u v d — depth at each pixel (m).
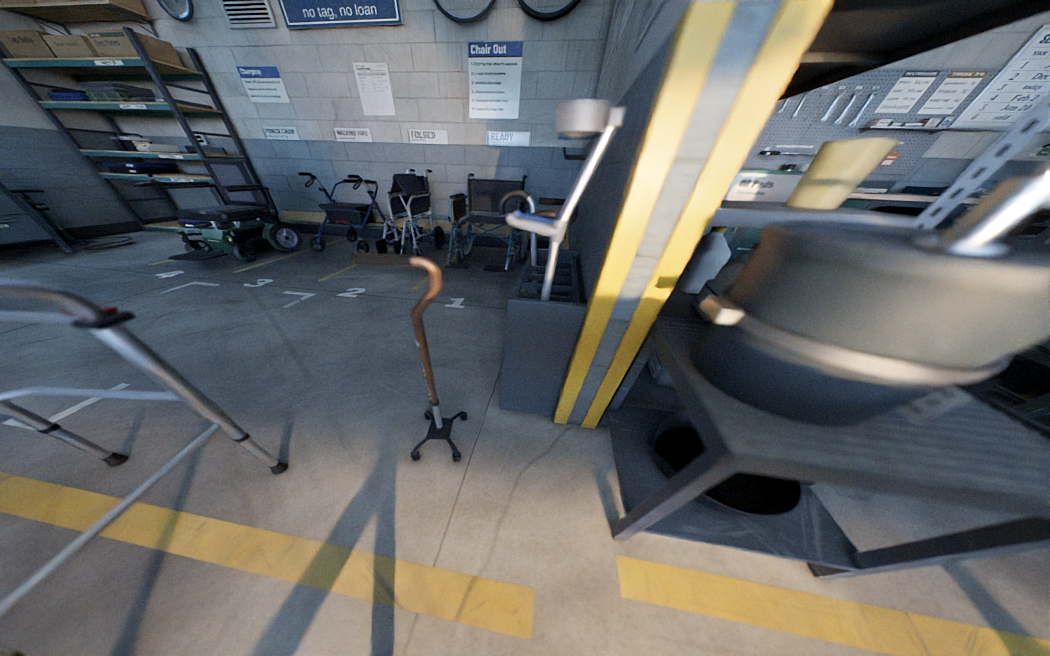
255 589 0.591
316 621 0.553
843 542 0.607
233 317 1.600
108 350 1.292
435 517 0.724
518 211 0.686
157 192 3.408
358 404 1.054
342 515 0.721
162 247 2.775
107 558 0.628
